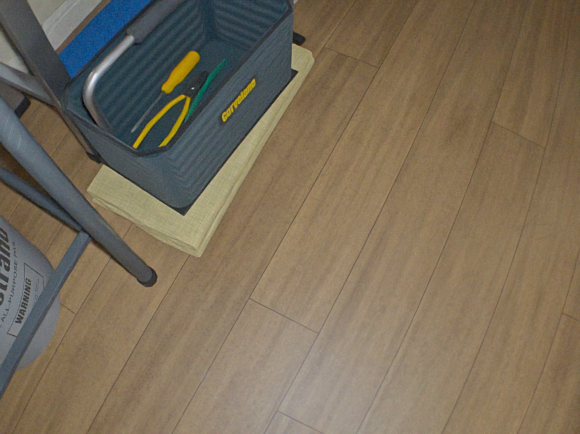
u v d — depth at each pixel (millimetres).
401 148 914
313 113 950
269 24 837
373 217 861
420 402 733
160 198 814
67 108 678
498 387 734
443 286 808
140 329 794
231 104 743
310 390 749
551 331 765
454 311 790
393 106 952
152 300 813
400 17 1052
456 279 811
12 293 642
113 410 739
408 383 747
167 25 823
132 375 763
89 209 558
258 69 762
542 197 866
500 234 840
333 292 811
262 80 800
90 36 1019
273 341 782
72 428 724
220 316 800
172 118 882
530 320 776
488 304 791
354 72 988
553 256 819
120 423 730
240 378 759
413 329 781
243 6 832
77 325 797
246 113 818
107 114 808
